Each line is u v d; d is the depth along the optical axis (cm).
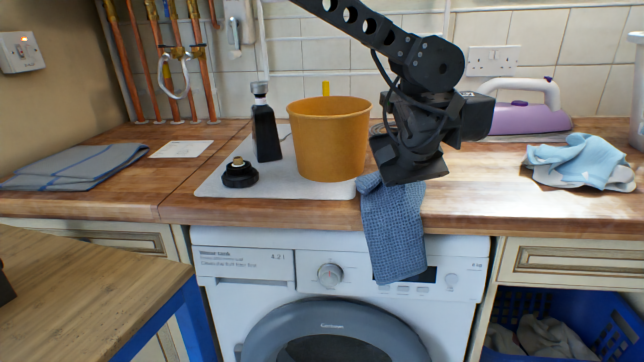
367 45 42.2
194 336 53.3
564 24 96.7
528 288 120.6
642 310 102.8
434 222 59.7
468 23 99.4
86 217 68.9
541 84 87.5
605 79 101.8
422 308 73.5
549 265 65.6
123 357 40.5
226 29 100.8
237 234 69.3
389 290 69.5
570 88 104.0
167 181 75.1
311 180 72.2
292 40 103.8
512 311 124.1
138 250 77.1
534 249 64.2
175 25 102.6
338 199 64.7
